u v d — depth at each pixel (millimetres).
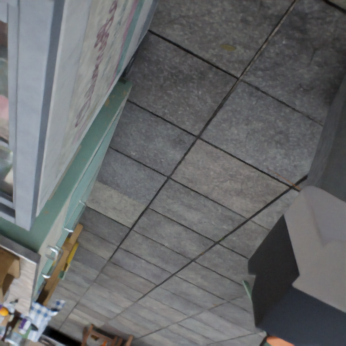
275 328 64
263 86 1800
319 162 1424
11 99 792
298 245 64
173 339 5967
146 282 4413
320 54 1573
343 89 1485
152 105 2171
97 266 4617
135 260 4023
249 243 2927
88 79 1040
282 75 1717
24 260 1385
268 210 2521
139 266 4112
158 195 2878
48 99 778
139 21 1360
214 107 2013
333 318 63
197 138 2255
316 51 1570
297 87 1735
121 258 4127
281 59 1658
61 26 647
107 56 1129
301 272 60
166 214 3051
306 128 1893
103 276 4830
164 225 3202
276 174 2229
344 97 1384
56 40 647
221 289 3787
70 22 668
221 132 2135
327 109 1764
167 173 2621
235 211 2669
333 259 54
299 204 69
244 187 2431
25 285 1698
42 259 1699
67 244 3752
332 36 1496
